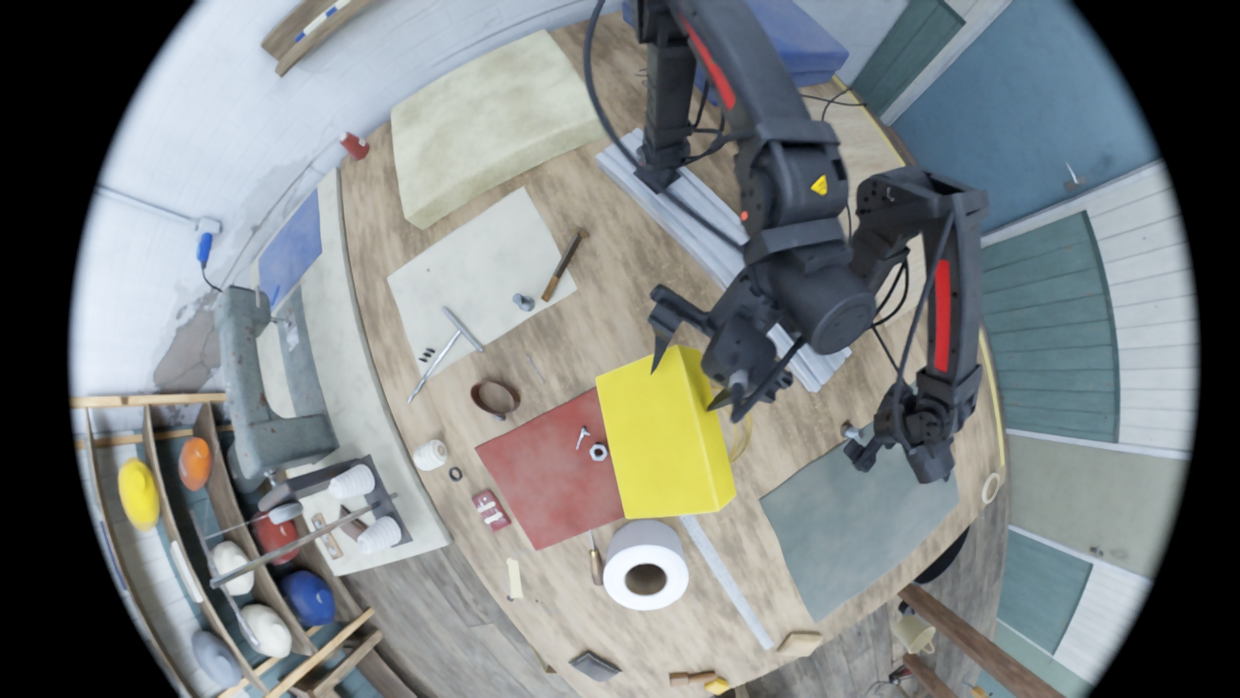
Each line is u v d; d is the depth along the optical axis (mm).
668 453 361
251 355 442
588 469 619
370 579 1389
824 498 608
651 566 605
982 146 872
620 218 635
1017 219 876
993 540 1314
